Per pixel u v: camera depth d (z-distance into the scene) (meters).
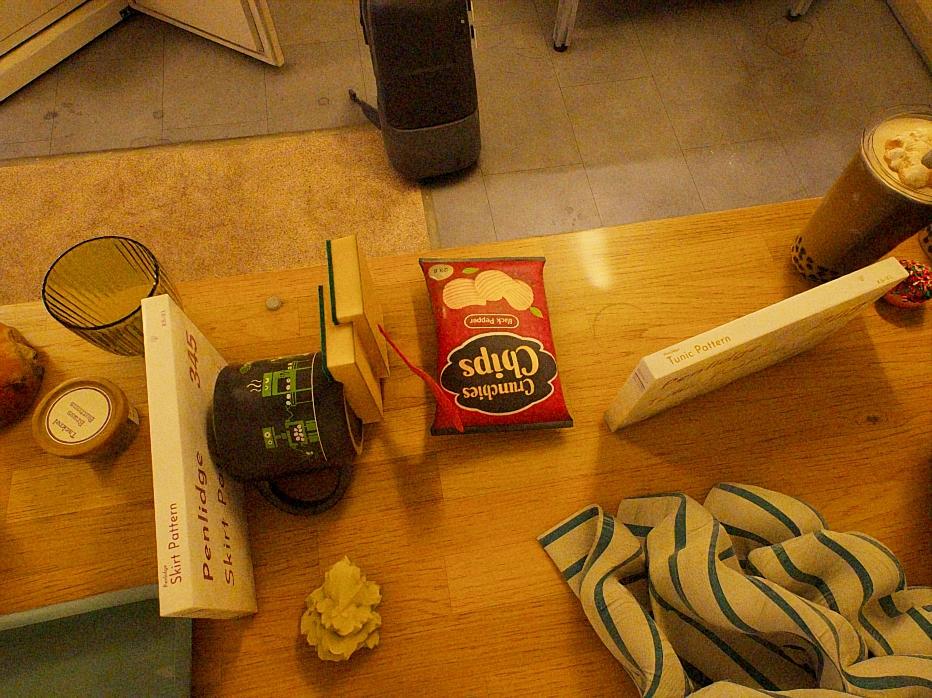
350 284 0.444
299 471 0.456
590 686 0.448
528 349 0.515
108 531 0.486
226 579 0.412
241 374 0.448
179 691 0.416
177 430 0.391
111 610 0.440
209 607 0.373
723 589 0.405
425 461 0.513
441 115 1.588
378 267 0.590
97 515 0.490
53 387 0.534
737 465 0.517
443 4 1.431
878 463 0.521
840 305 0.446
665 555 0.451
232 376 0.447
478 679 0.448
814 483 0.513
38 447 0.512
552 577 0.478
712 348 0.423
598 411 0.534
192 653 0.452
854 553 0.425
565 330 0.567
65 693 0.438
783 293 0.587
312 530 0.488
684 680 0.408
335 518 0.492
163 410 0.397
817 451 0.524
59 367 0.541
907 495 0.511
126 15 1.978
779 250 0.608
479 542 0.487
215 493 0.430
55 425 0.478
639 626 0.413
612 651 0.433
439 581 0.475
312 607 0.447
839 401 0.543
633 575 0.461
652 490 0.507
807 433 0.530
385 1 1.407
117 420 0.479
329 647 0.429
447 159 1.674
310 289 0.579
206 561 0.385
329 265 0.453
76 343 0.551
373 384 0.492
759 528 0.471
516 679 0.449
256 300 0.573
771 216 0.624
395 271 0.589
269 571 0.475
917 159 0.459
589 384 0.545
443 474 0.509
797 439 0.528
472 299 0.526
